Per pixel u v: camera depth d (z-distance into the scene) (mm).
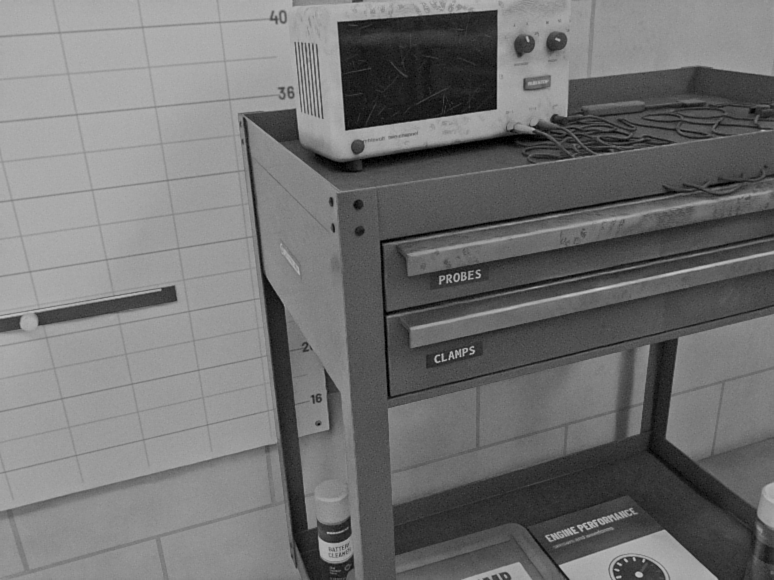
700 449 1686
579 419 1512
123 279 1059
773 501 1085
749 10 1301
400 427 1355
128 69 963
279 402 1182
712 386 1623
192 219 1064
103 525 1208
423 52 826
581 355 779
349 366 676
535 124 908
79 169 985
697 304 811
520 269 708
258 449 1262
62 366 1073
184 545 1278
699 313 817
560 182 690
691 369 1579
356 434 706
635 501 1386
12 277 1004
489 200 670
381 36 797
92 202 1006
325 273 713
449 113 865
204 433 1195
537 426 1477
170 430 1171
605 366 1485
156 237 1054
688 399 1610
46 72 931
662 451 1506
